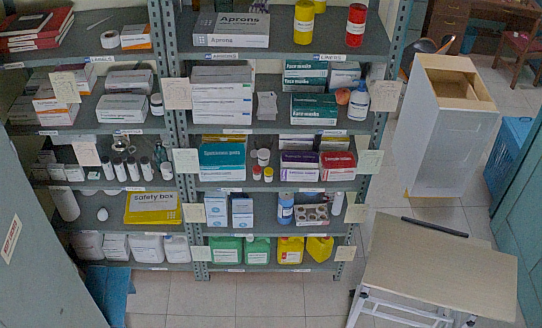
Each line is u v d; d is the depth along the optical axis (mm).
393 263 1623
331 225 2410
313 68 1932
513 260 1620
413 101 3008
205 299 2635
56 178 2105
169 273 2750
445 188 3013
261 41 1591
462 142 2699
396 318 2237
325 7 1797
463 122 2582
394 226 1740
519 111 3963
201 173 2082
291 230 2384
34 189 2241
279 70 2126
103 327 2008
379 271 1600
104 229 2357
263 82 2066
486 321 2516
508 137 2922
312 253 2664
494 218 2944
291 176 2115
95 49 1606
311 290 2690
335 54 1594
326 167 2090
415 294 1532
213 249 2521
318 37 1668
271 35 1670
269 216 2445
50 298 1455
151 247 2511
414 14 4079
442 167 2864
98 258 2615
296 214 2456
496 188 3132
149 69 2107
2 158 1160
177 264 2636
